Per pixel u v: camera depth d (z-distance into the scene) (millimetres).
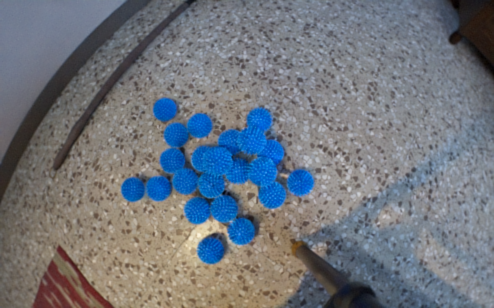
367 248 501
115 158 560
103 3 546
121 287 478
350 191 535
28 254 484
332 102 591
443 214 512
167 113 531
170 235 515
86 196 535
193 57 630
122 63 584
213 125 577
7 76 381
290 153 559
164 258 501
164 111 527
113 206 530
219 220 486
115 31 673
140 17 688
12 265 468
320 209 527
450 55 654
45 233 505
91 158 561
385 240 503
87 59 643
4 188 525
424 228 505
